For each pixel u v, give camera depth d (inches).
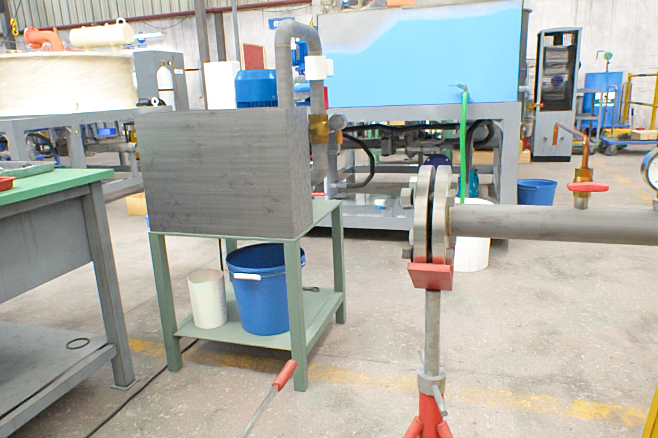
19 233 53.03
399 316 85.12
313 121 69.67
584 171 25.69
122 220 161.31
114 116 188.69
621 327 77.67
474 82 107.77
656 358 68.67
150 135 61.80
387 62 112.34
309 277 104.76
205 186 61.30
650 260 105.06
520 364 68.95
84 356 62.81
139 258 122.31
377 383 66.17
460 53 107.07
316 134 69.96
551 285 94.83
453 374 67.37
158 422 60.24
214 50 422.72
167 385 67.92
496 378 65.97
